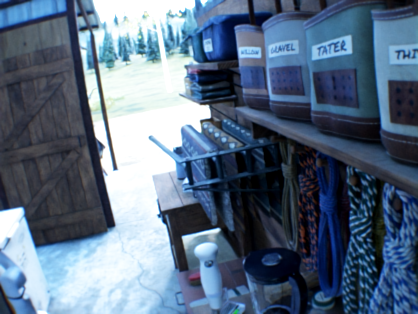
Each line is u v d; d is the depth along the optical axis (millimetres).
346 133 693
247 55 1128
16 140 3697
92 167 3998
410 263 644
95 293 2988
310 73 752
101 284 3124
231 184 1779
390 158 564
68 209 4005
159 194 2632
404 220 626
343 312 1254
